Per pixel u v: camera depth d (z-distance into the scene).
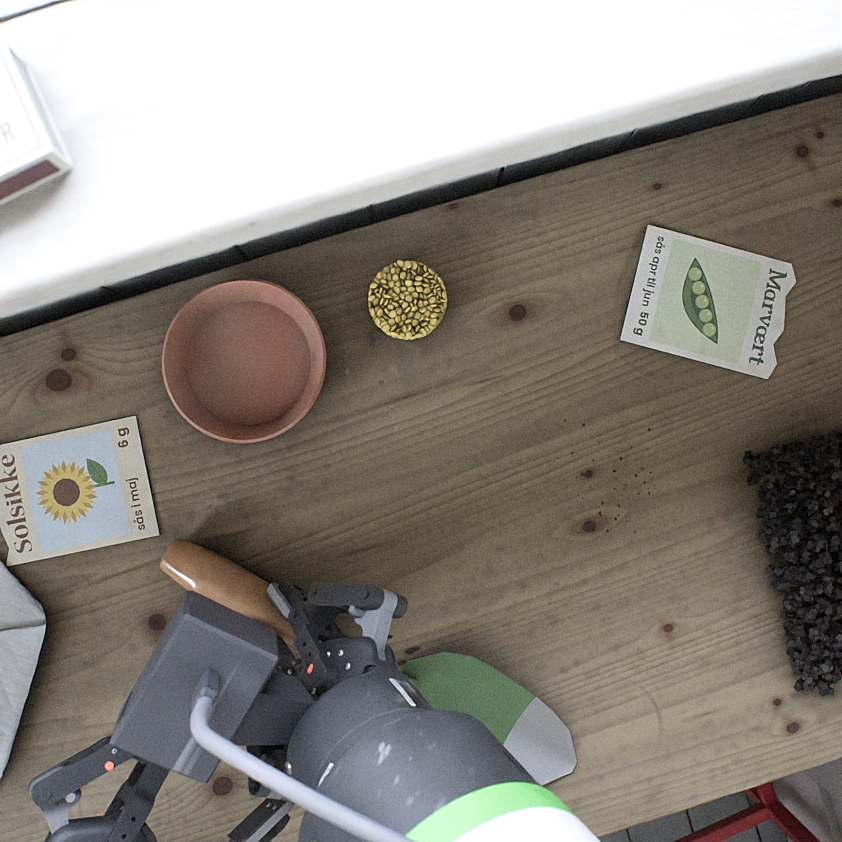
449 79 0.229
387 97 0.229
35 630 0.496
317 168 0.228
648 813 0.506
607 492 0.513
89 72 0.229
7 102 0.214
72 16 0.230
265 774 0.267
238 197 0.228
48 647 0.509
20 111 0.214
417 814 0.280
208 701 0.307
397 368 0.516
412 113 0.229
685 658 0.510
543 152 0.245
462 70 0.229
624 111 0.230
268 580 0.511
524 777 0.306
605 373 0.516
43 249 0.227
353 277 0.518
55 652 0.509
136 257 0.230
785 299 0.515
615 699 0.509
